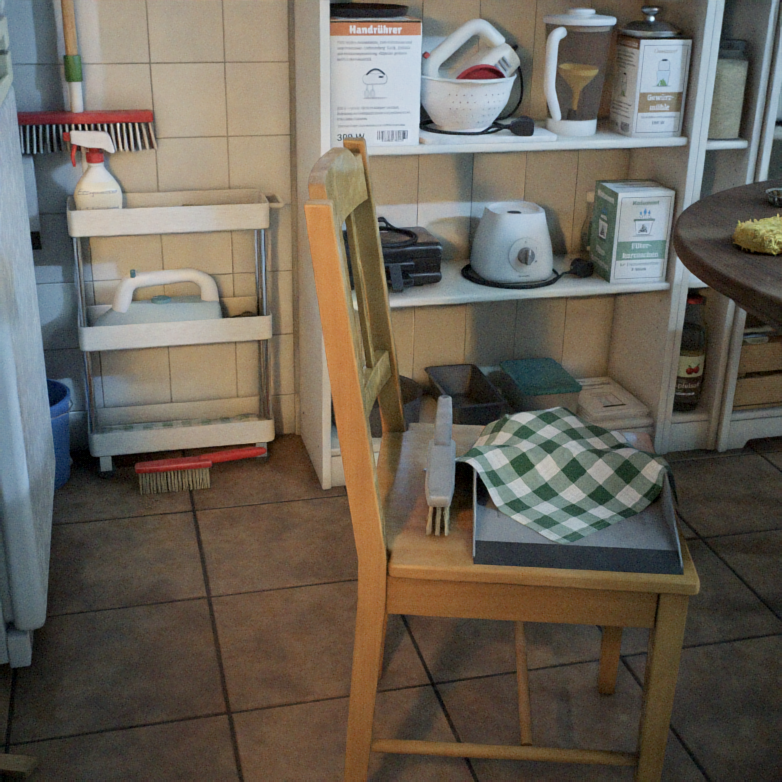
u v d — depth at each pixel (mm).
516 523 1375
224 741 1666
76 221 2208
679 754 1657
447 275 2459
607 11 2440
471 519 1390
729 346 2529
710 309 2564
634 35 2257
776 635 1945
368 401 1465
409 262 2281
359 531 1279
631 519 1389
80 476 2448
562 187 2573
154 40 2256
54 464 2247
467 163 2495
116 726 1693
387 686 1793
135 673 1813
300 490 2405
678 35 2274
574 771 1620
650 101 2283
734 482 2477
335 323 1183
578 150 2548
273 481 2442
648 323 2557
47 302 2406
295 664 1842
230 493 2387
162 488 2382
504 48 2246
